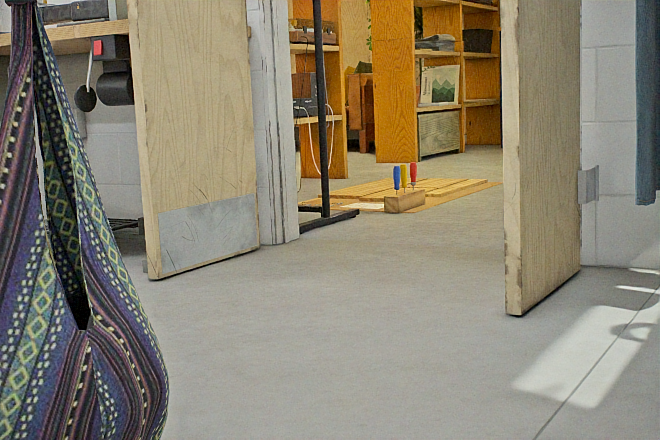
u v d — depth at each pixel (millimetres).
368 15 8009
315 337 1800
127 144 3236
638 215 2288
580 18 2289
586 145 2332
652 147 1857
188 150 2519
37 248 944
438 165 5714
